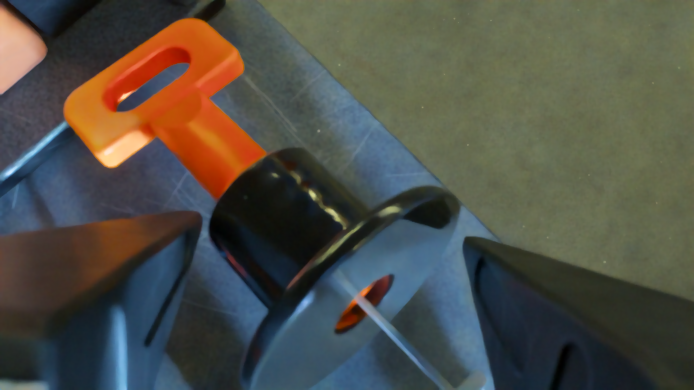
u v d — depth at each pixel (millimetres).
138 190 215
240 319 204
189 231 90
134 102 222
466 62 1175
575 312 61
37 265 57
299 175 95
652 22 1176
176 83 119
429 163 1135
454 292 203
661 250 1082
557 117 1143
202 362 201
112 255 64
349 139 216
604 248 1087
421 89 1167
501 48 1178
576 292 69
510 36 1183
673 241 1085
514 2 1198
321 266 74
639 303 66
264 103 220
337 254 74
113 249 67
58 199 216
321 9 1213
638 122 1134
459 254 205
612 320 58
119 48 214
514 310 79
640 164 1117
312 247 87
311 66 222
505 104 1153
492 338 85
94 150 113
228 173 102
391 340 200
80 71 213
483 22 1191
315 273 73
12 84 210
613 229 1094
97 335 52
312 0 1218
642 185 1109
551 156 1128
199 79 118
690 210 1095
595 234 1093
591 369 56
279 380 88
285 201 91
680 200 1100
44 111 210
